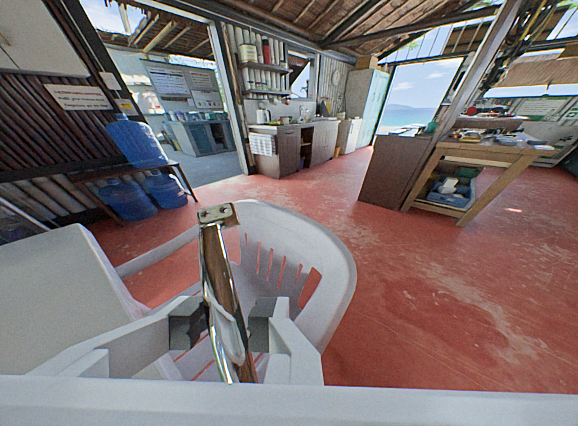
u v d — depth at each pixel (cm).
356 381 64.1
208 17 148.5
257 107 219.6
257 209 52.7
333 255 38.4
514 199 188.4
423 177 141.7
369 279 102.2
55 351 24.0
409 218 158.0
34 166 119.4
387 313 85.2
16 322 27.4
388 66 349.4
